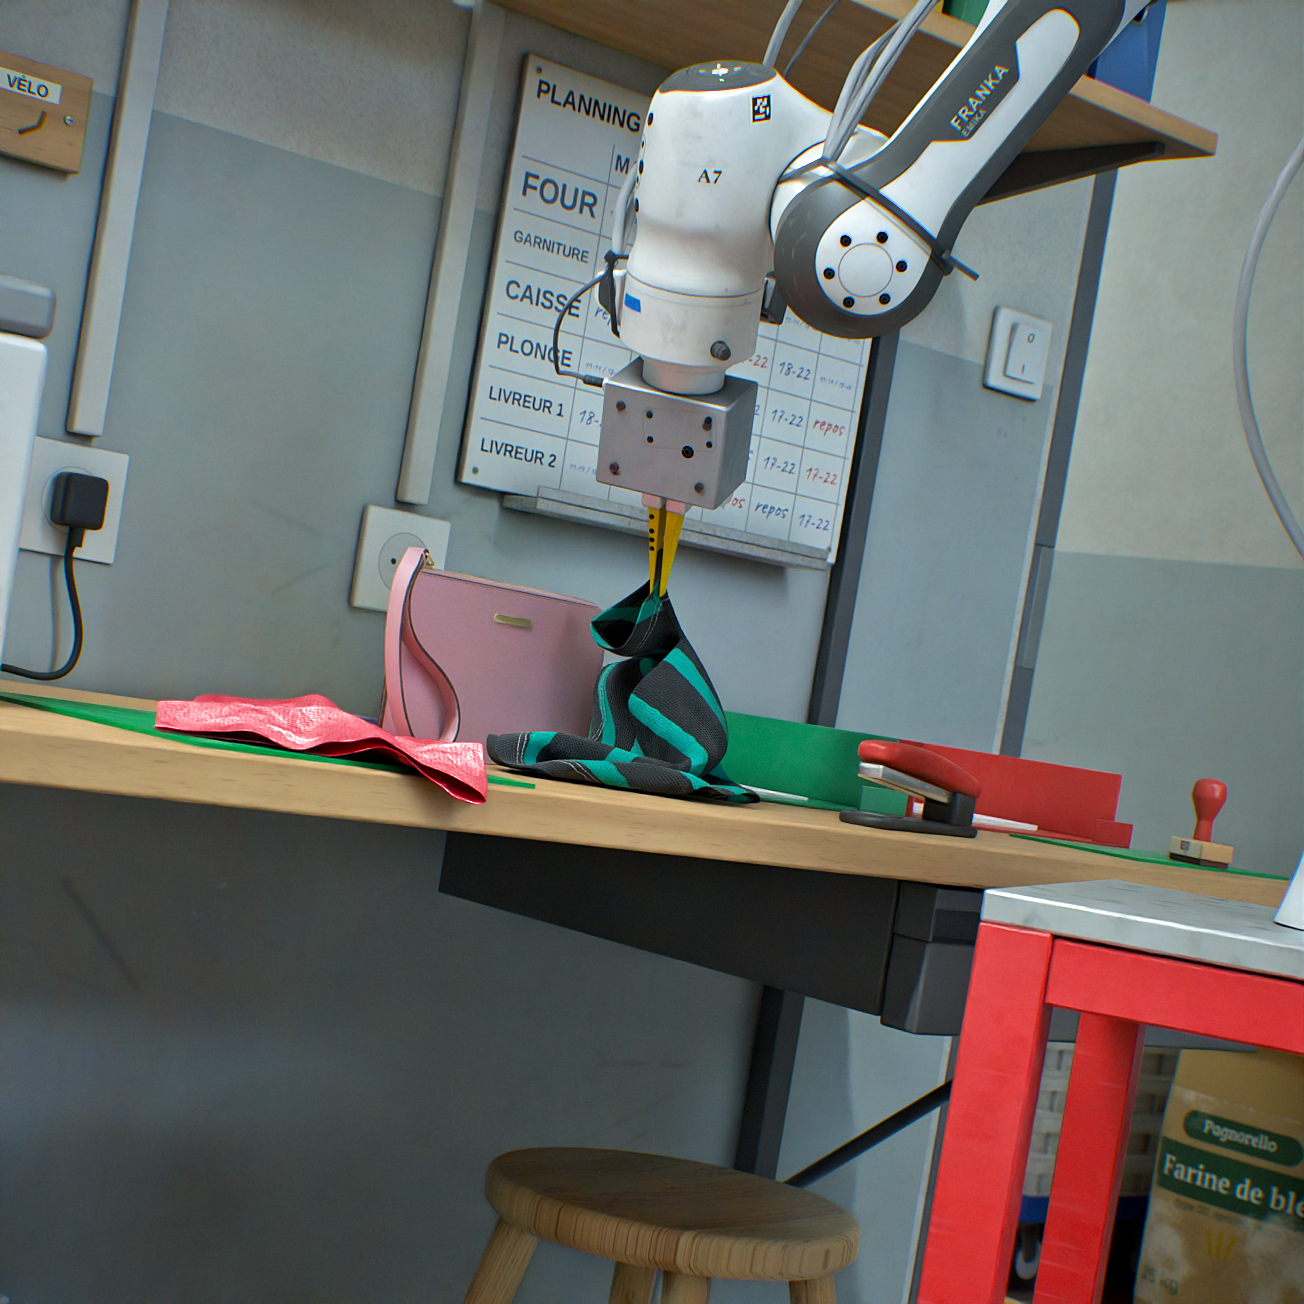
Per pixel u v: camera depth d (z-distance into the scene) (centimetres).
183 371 191.4
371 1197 212.5
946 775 173.2
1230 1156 363.5
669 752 166.5
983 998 123.8
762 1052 236.6
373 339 201.7
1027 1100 123.6
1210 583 420.2
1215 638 418.3
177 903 197.0
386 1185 213.3
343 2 196.0
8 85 177.8
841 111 147.9
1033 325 248.3
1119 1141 156.0
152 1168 198.7
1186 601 423.7
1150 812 425.0
